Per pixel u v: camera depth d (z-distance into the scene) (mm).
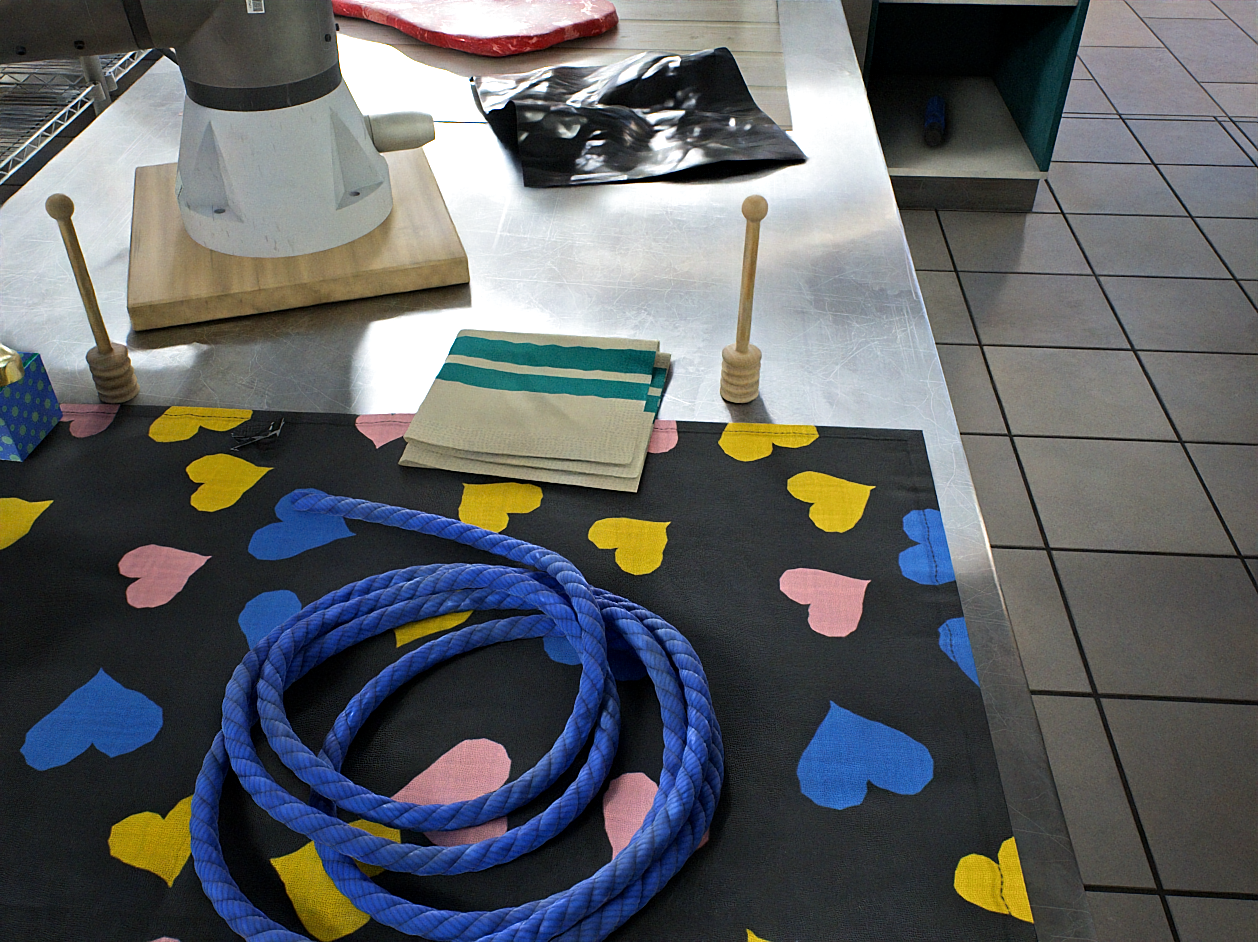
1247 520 1880
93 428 571
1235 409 2121
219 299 644
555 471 541
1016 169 2659
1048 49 2622
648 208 762
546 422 567
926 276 2508
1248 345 2292
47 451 557
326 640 448
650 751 418
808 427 571
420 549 502
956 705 434
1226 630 1690
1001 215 2736
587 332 642
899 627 465
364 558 497
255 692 427
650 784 407
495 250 717
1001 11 3016
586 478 536
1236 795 1467
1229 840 1416
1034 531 1860
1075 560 1806
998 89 3041
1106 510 1900
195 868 373
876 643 459
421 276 672
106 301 669
